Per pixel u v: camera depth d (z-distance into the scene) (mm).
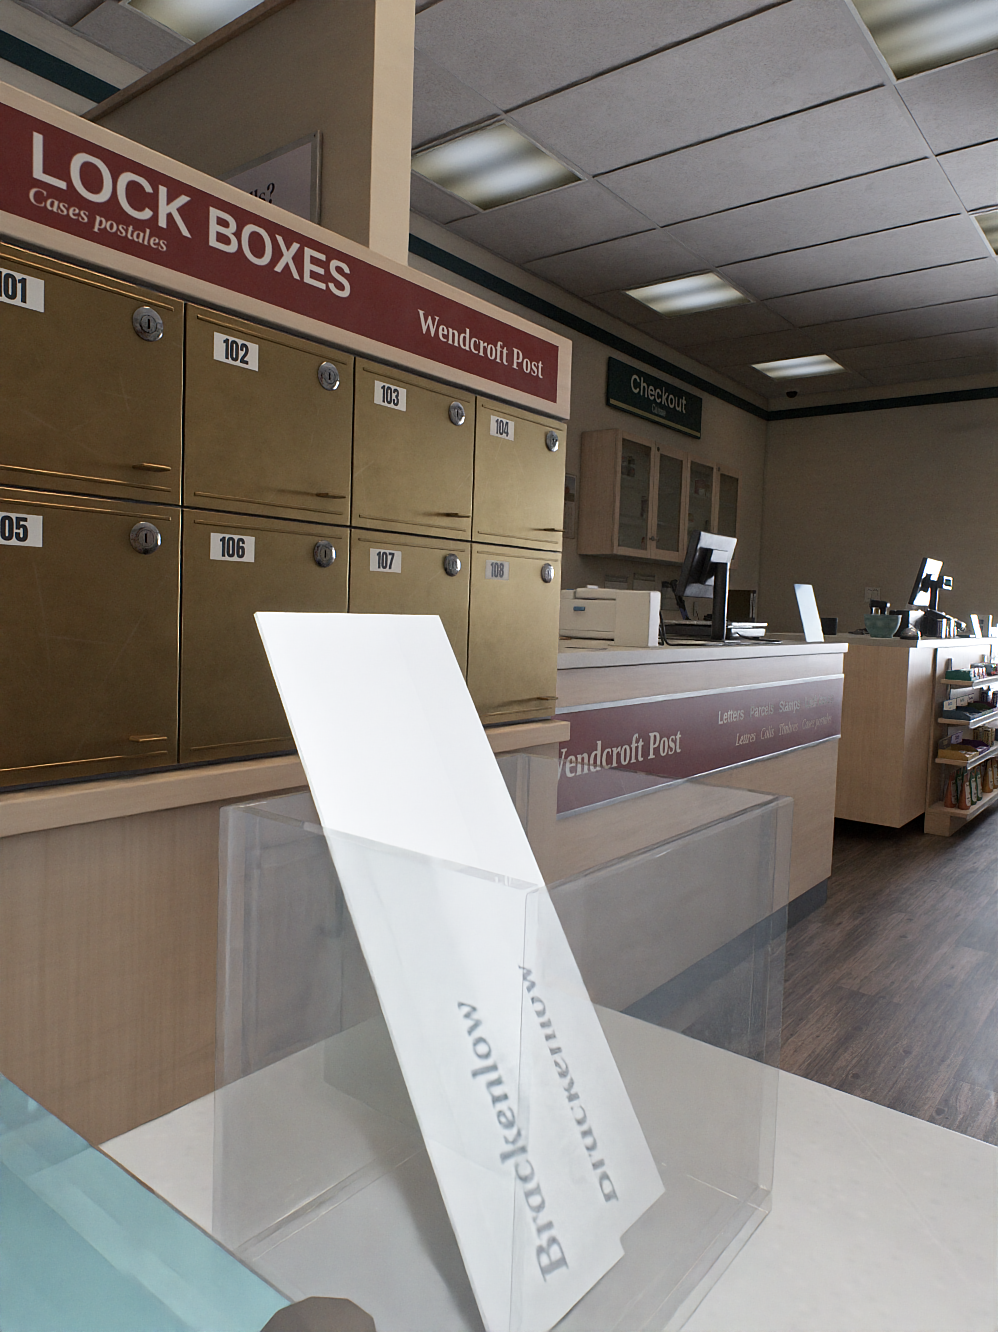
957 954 2722
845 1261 148
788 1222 157
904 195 3922
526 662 1416
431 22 2866
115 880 890
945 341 5946
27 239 794
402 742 160
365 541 1131
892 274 4826
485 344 1288
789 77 3092
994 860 3815
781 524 7618
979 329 5663
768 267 4786
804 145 3535
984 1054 2097
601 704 1871
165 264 896
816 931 2878
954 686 4388
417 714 166
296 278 1022
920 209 4050
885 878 3494
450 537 1257
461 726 177
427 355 1197
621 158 3687
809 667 2857
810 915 3030
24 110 785
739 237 4419
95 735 871
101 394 854
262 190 1773
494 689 1356
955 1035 2188
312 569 1068
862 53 2946
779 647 2610
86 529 851
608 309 5547
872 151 3562
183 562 934
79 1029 871
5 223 778
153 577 908
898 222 4190
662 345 6185
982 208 4020
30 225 795
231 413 967
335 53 1654
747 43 2916
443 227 4404
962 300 5177
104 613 870
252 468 993
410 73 1663
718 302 5339
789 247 4518
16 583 805
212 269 938
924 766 4213
